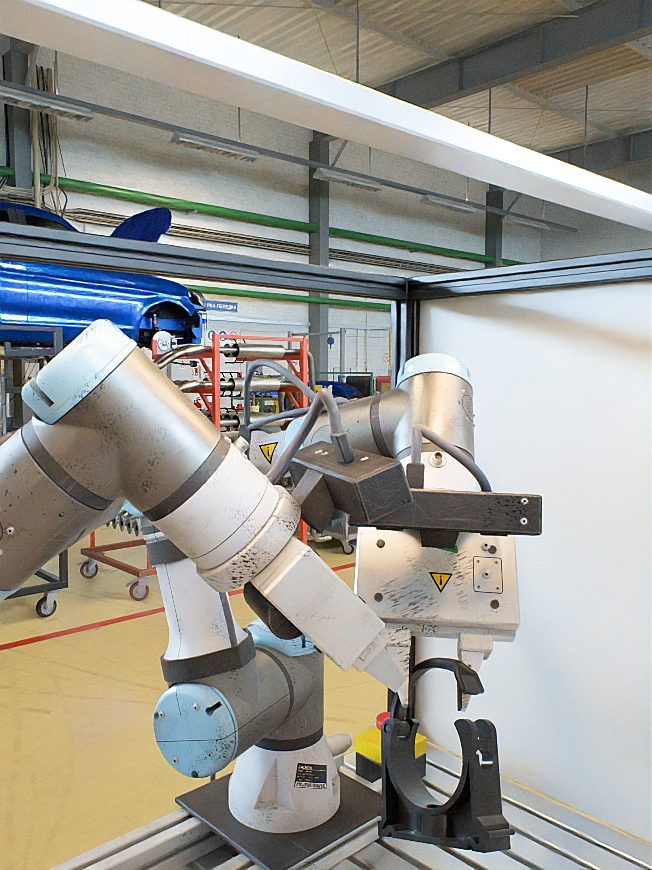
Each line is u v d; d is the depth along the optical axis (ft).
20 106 32.953
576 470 3.012
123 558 19.608
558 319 3.035
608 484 2.918
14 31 1.001
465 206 52.862
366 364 54.795
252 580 1.352
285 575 1.288
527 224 57.827
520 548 3.218
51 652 12.998
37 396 1.240
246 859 2.557
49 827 8.011
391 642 1.673
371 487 1.310
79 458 1.257
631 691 2.896
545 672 3.163
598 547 2.962
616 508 2.900
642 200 2.057
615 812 2.971
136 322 25.119
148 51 1.057
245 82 1.166
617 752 2.951
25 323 22.715
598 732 3.004
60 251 2.351
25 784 8.843
